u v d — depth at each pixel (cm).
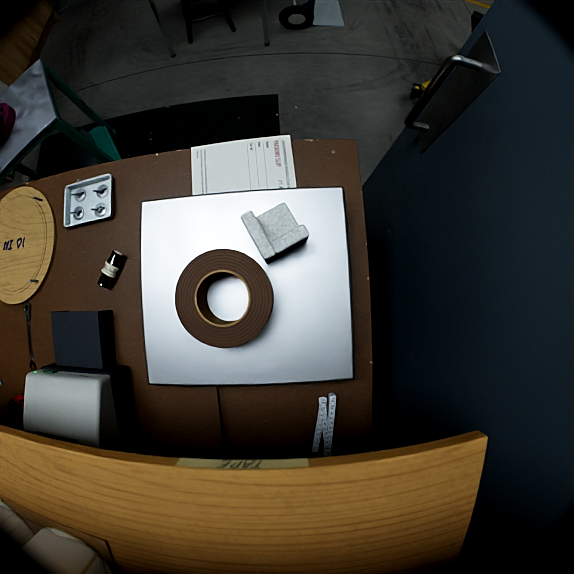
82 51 158.6
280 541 21.4
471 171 45.0
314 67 156.4
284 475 21.6
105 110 156.2
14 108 75.4
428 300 62.2
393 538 21.3
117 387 54.7
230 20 147.9
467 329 46.0
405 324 74.5
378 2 158.7
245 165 62.8
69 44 159.1
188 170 63.1
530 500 22.9
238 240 55.3
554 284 26.8
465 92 43.1
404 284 77.0
